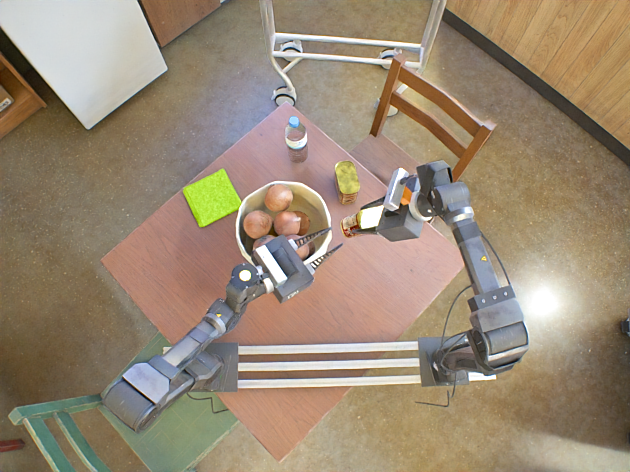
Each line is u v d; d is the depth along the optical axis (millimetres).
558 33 2010
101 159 2243
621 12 1709
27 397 1872
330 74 2393
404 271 1275
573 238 2088
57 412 1204
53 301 2010
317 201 1248
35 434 1067
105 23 1879
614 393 1856
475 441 1808
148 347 1504
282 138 1415
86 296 2017
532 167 2209
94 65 1995
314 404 1163
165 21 2241
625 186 2174
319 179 1369
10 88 2253
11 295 2019
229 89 2368
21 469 1775
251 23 2513
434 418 1841
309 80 2382
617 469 1754
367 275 1272
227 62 2426
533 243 2082
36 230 2123
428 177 902
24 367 1914
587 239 2085
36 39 1693
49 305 2004
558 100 2282
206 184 1356
